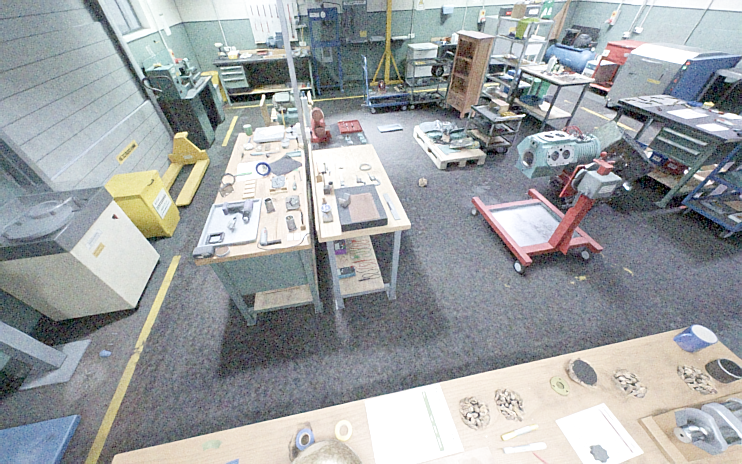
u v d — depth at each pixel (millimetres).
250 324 2221
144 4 4361
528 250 2463
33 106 2279
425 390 1029
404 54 6846
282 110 4691
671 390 1006
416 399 1008
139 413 1785
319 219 1784
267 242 1666
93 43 3037
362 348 2056
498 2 6466
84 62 2875
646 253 2657
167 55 4739
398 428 945
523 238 2647
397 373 1919
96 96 2966
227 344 2109
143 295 2467
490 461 872
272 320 2247
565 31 6680
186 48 5681
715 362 1027
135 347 2113
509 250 2738
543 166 2206
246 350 2070
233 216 1891
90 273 1961
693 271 2484
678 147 2914
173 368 1988
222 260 1633
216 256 1623
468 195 3439
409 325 2180
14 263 1787
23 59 2256
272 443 925
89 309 2212
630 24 5778
